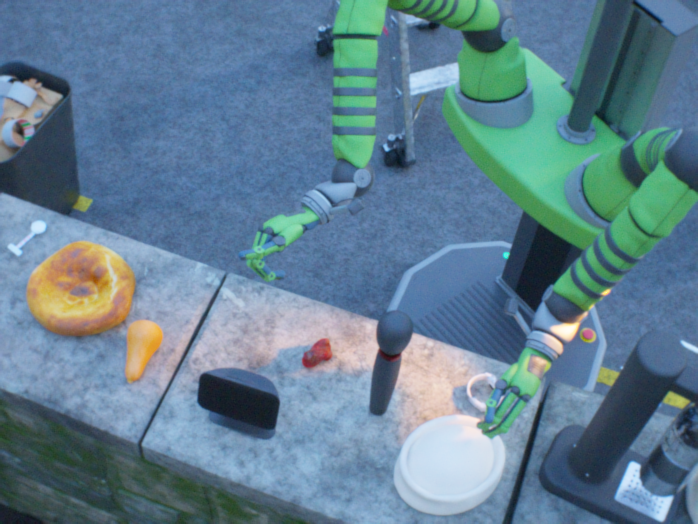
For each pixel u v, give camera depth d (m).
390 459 1.799
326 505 1.739
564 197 2.060
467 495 1.689
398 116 3.366
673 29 1.919
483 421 1.677
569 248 2.548
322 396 1.867
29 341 1.887
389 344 1.618
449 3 1.913
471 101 2.156
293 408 1.847
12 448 2.148
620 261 1.591
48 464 2.136
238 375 1.730
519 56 2.118
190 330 1.938
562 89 2.256
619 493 1.748
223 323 1.948
